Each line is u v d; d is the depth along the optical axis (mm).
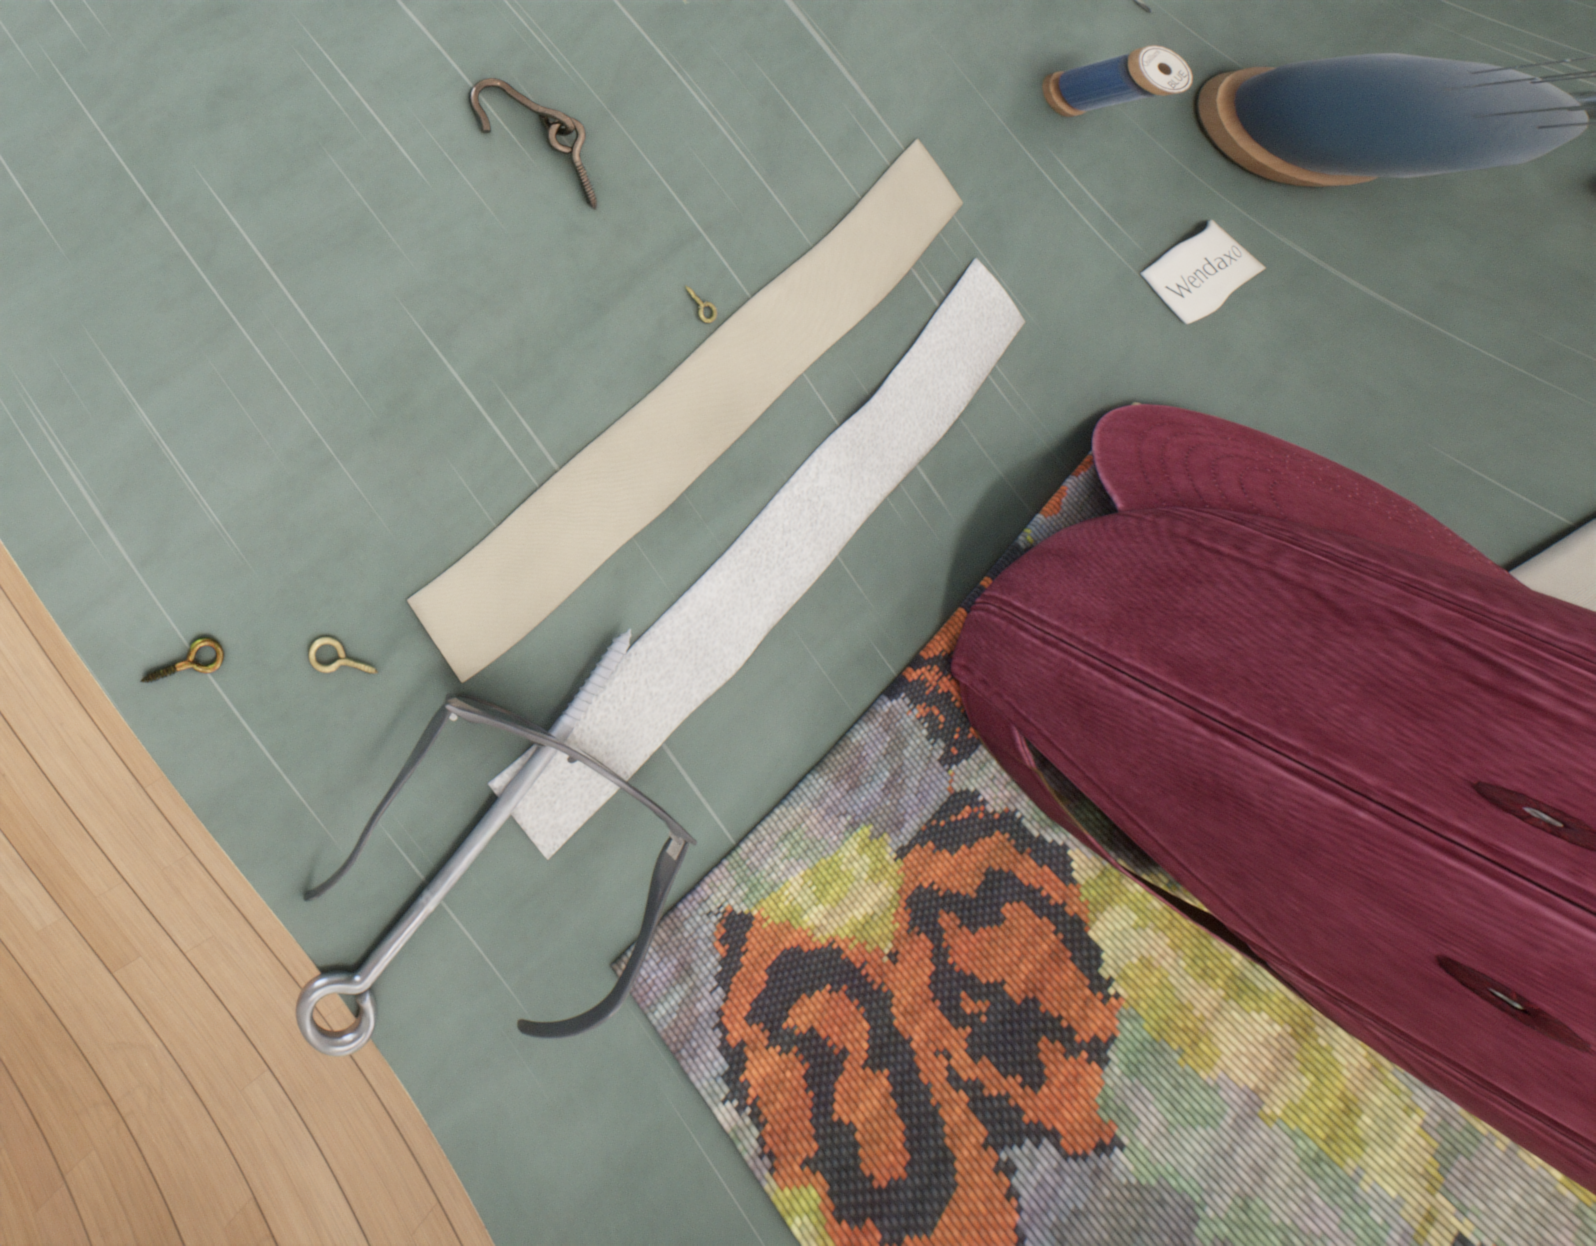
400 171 341
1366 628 207
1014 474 297
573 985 244
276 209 337
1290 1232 233
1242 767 204
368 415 313
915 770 261
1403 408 305
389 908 256
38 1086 875
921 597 283
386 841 264
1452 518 292
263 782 272
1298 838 198
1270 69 346
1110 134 345
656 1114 233
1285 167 329
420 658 285
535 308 324
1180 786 211
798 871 252
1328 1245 233
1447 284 321
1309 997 211
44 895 959
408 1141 856
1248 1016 244
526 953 249
